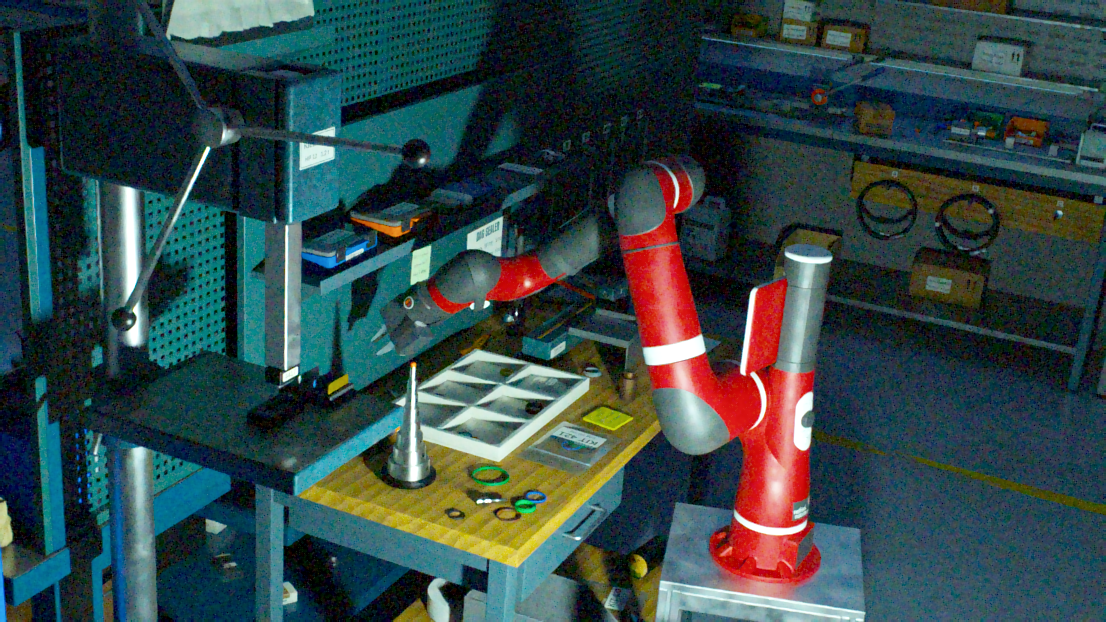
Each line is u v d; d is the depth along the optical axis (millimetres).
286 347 2011
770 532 2562
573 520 2714
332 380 2171
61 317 2232
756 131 5908
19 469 2328
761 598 2512
